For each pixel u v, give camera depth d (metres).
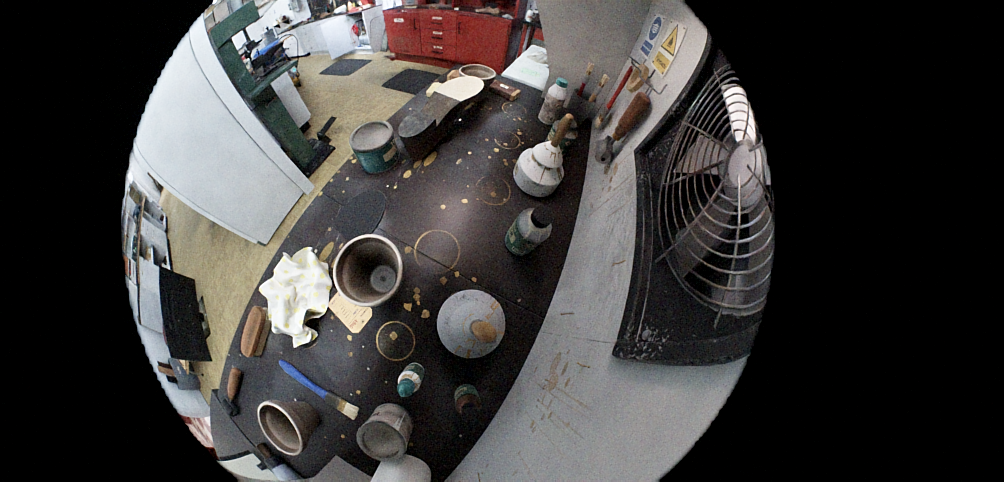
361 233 0.408
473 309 0.263
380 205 0.434
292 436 0.194
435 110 0.444
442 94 0.448
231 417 0.198
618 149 0.318
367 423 0.211
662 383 0.070
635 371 0.104
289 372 0.282
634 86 0.232
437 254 0.397
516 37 1.743
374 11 2.029
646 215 0.172
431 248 0.402
